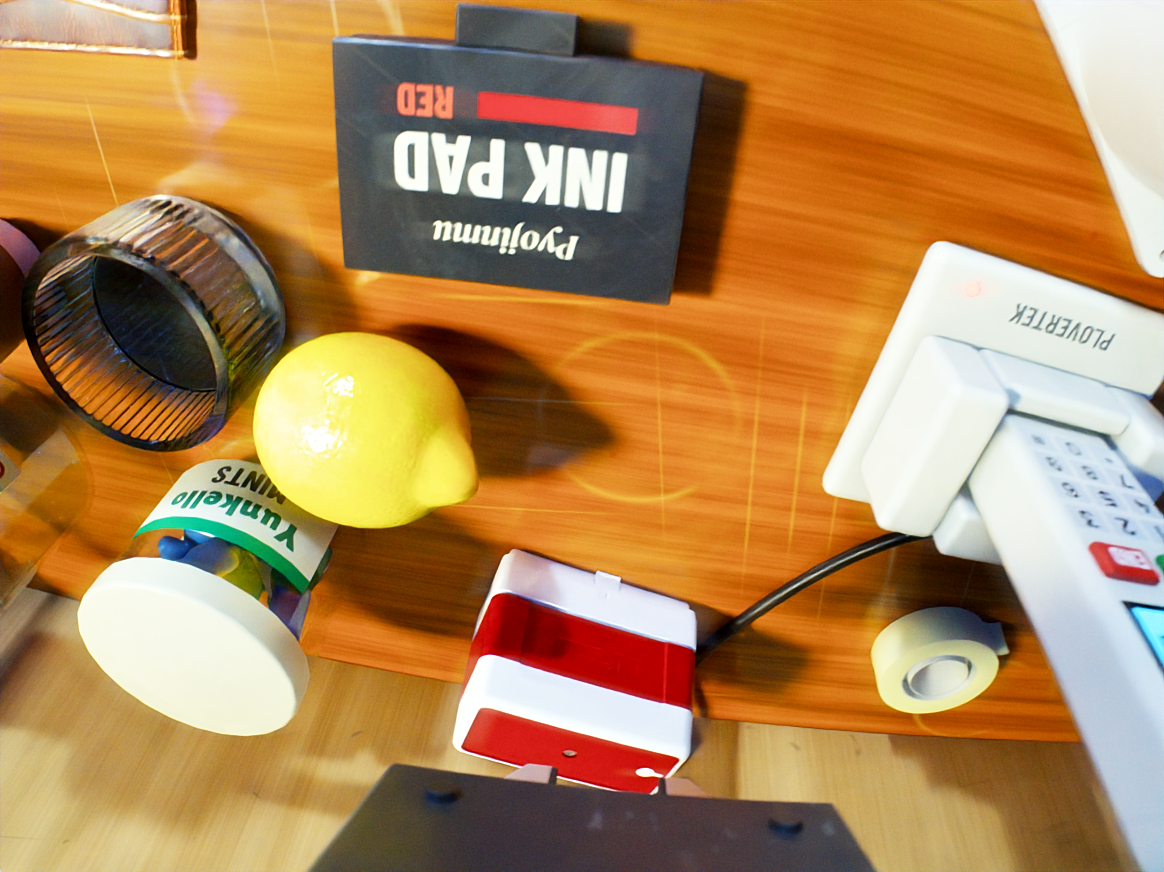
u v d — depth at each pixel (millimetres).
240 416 266
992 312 221
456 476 211
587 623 279
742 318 240
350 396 201
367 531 296
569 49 180
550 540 295
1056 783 352
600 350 248
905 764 353
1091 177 210
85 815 250
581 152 194
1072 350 227
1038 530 178
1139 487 197
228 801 274
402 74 183
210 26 190
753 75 199
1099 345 225
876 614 316
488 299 238
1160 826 116
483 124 191
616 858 109
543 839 113
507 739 250
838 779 341
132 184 216
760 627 321
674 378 253
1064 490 184
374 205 203
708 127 207
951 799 338
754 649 330
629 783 264
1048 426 214
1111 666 141
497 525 292
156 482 286
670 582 307
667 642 287
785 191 217
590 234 207
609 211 204
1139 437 210
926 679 326
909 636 307
